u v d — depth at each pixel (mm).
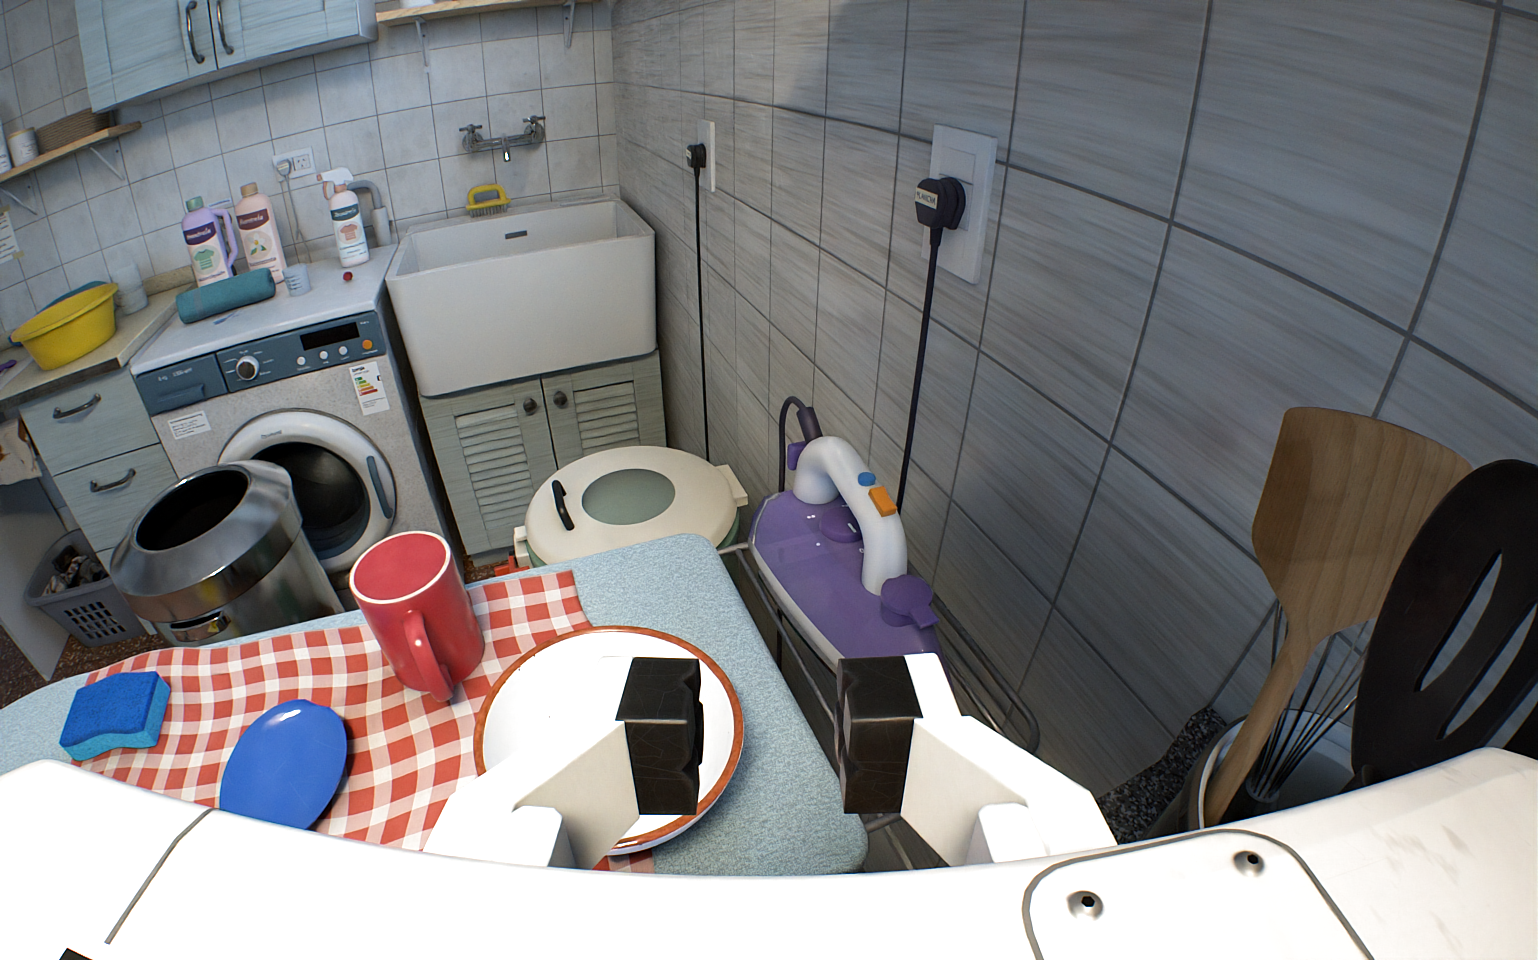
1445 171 179
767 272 912
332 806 384
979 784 74
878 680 91
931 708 85
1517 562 84
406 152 1513
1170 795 368
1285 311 277
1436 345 206
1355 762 130
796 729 467
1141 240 351
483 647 508
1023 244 447
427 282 1255
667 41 1106
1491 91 147
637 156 1521
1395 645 124
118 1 775
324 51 1259
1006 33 393
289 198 1433
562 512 974
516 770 71
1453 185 178
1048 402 466
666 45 1117
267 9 967
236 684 455
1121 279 374
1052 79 372
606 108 1668
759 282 949
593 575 588
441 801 401
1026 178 425
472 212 1686
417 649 408
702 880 51
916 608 455
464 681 485
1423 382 216
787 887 50
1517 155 147
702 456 1516
